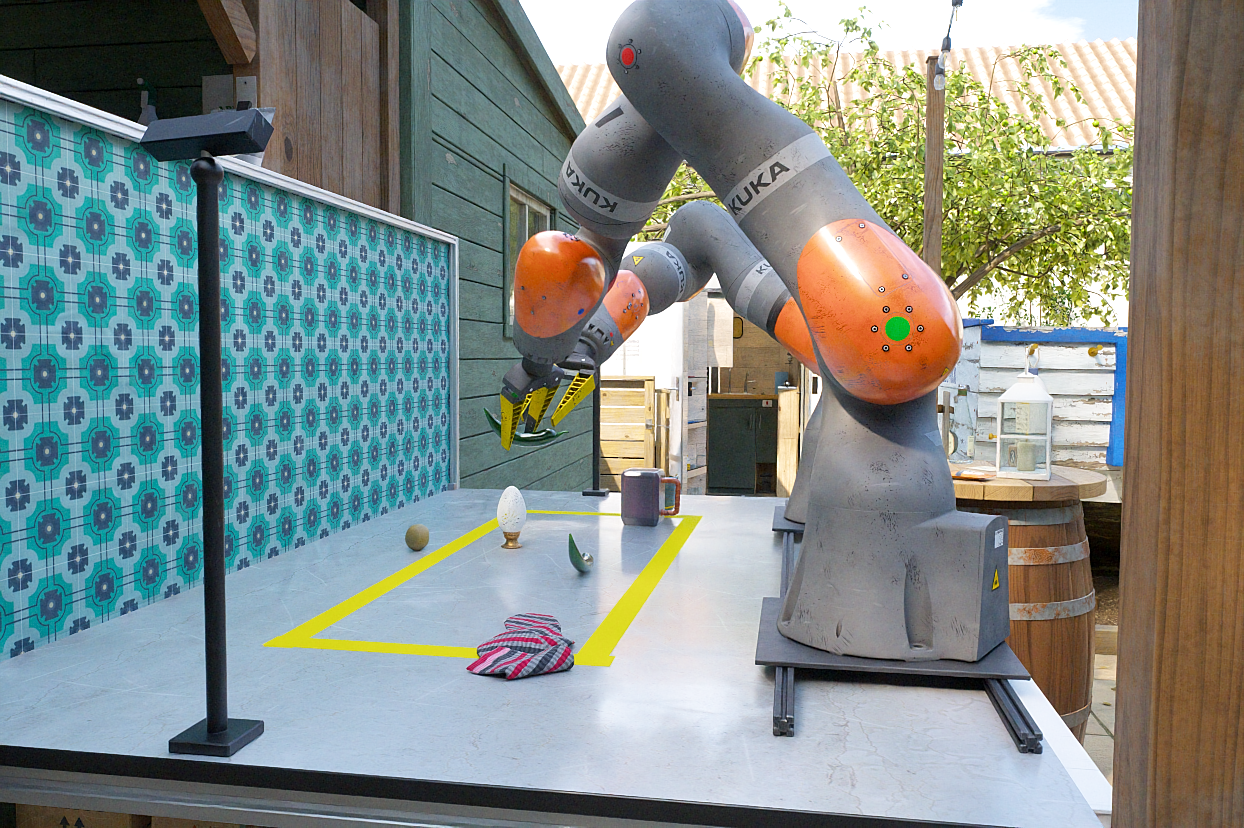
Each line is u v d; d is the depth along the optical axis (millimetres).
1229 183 533
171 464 1436
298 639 1224
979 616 1057
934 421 1180
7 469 1136
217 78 2348
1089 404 4186
